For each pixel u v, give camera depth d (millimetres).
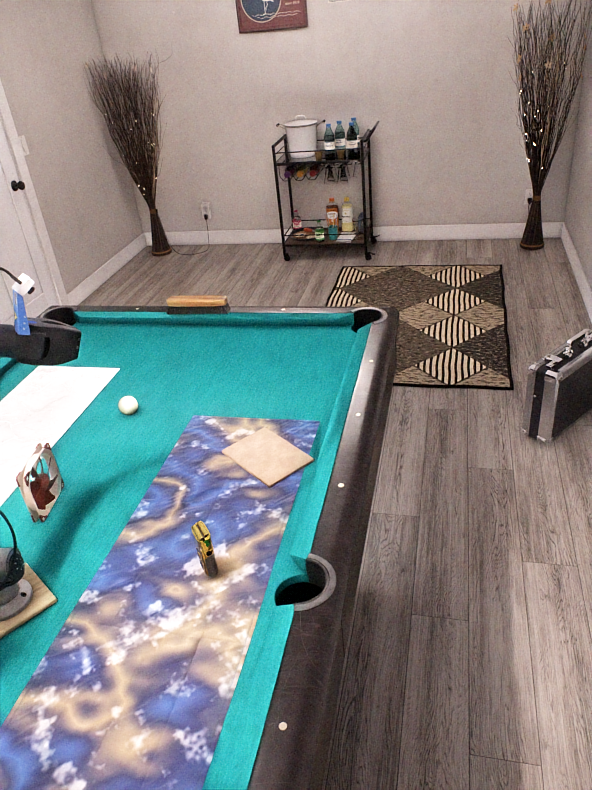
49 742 1071
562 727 1755
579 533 2341
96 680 1162
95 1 4695
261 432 1764
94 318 2473
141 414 1911
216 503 1538
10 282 3960
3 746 1073
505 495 2547
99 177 4897
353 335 2209
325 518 1403
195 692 1123
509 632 2021
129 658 1195
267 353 2159
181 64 4800
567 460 2689
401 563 2302
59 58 4356
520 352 3476
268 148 4993
